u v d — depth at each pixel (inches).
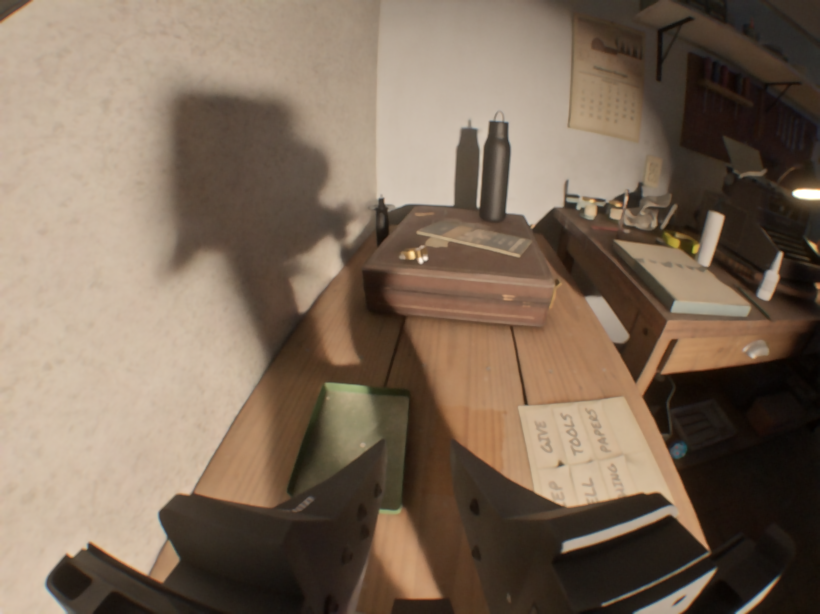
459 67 31.15
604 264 23.98
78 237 4.47
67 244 4.11
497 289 19.44
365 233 36.19
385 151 36.93
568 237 37.19
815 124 23.33
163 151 7.33
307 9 13.78
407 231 26.47
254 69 11.22
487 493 2.61
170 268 8.63
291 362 16.66
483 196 28.95
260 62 11.48
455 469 3.65
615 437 12.20
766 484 24.74
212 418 10.67
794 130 24.28
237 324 13.32
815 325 14.06
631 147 33.65
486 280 19.22
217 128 10.00
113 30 3.49
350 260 30.16
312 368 16.42
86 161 4.28
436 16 27.81
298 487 9.74
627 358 21.13
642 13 22.08
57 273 3.83
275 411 13.23
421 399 15.00
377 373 16.54
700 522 24.19
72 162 3.82
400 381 16.09
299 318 20.57
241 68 10.25
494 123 25.48
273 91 13.48
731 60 22.89
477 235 25.35
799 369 39.61
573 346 18.96
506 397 15.20
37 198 2.96
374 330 20.12
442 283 19.77
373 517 3.04
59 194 3.62
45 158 2.95
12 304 2.46
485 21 27.79
